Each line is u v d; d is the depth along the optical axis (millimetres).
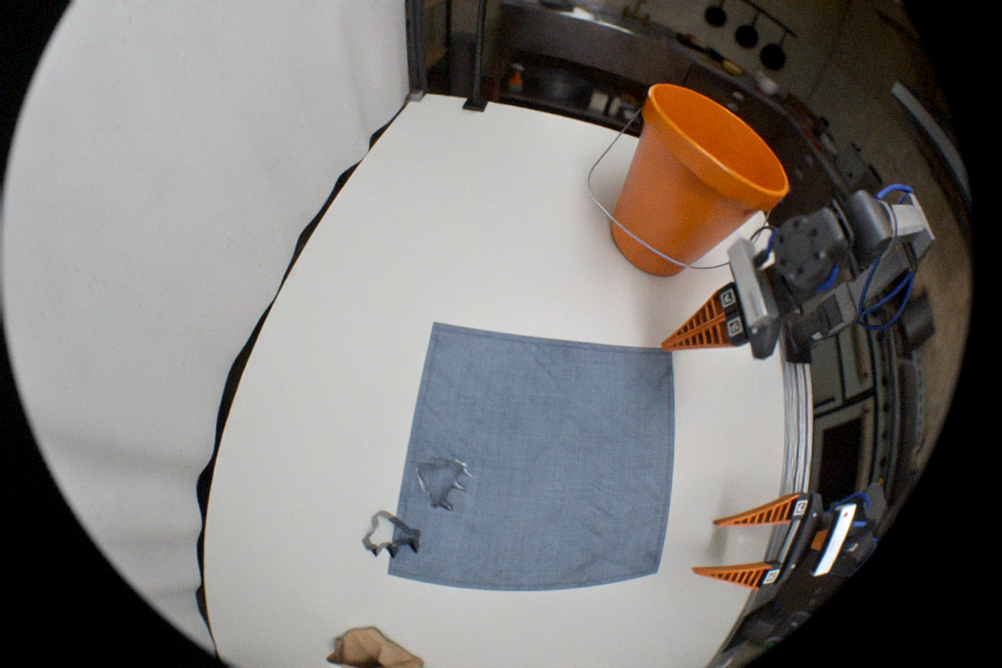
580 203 596
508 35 1665
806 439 294
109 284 134
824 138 1111
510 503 301
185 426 228
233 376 843
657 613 161
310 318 420
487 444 346
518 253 516
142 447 134
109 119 92
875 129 673
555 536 273
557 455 340
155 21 92
